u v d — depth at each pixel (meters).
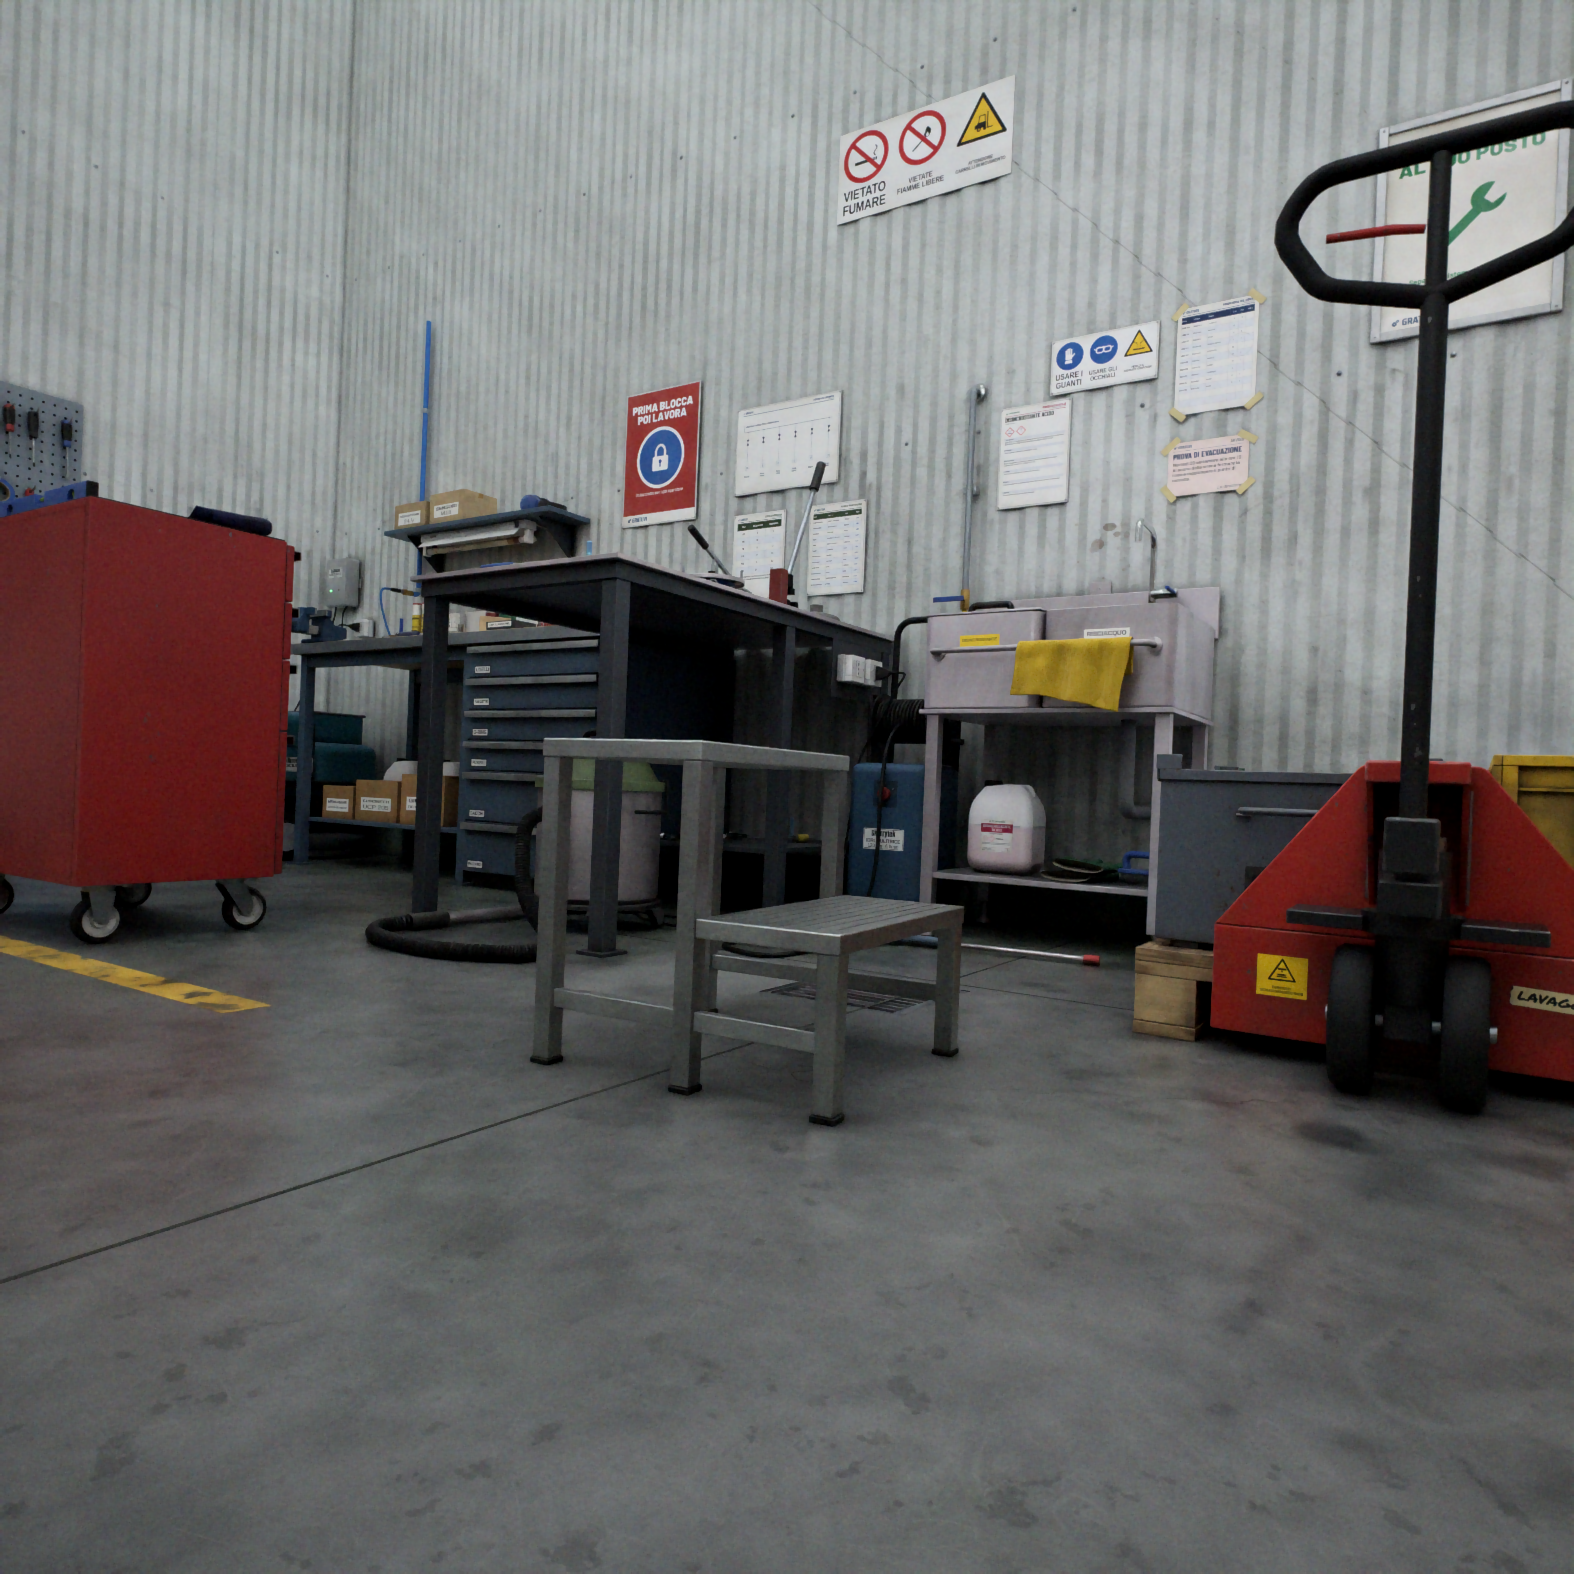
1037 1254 0.885
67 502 2.163
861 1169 1.067
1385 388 2.663
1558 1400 0.697
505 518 4.119
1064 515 3.105
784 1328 0.747
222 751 2.351
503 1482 0.572
